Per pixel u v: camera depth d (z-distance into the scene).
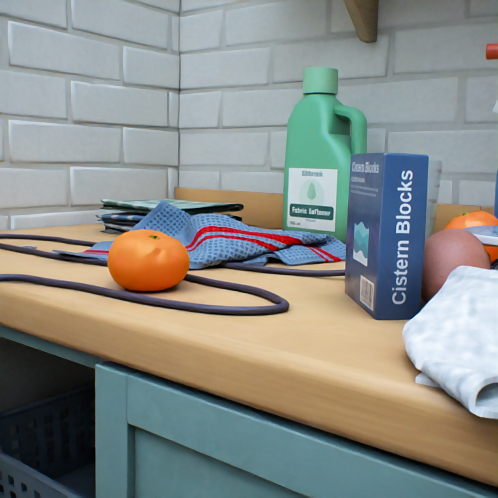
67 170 1.048
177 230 0.864
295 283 0.592
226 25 1.141
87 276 0.600
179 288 0.555
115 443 0.471
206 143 1.196
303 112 0.921
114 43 1.096
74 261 0.683
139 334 0.443
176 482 0.444
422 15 0.915
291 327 0.433
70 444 1.011
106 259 0.664
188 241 0.728
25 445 0.949
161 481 0.454
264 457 0.382
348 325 0.442
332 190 0.886
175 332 0.424
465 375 0.295
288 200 0.944
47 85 1.002
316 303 0.509
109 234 0.940
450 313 0.354
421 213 0.452
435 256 0.480
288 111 1.072
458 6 0.883
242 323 0.440
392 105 0.957
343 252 0.758
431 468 0.327
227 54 1.144
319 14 1.021
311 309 0.488
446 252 0.478
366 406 0.335
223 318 0.453
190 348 0.413
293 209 0.939
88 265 0.662
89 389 1.035
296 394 0.363
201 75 1.186
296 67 1.054
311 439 0.359
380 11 0.954
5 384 0.963
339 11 0.997
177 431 0.428
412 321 0.370
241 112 1.134
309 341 0.400
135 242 0.524
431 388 0.321
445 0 0.893
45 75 0.999
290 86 1.069
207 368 0.405
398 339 0.410
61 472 0.999
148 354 0.439
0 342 0.950
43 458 0.973
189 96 1.211
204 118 1.191
